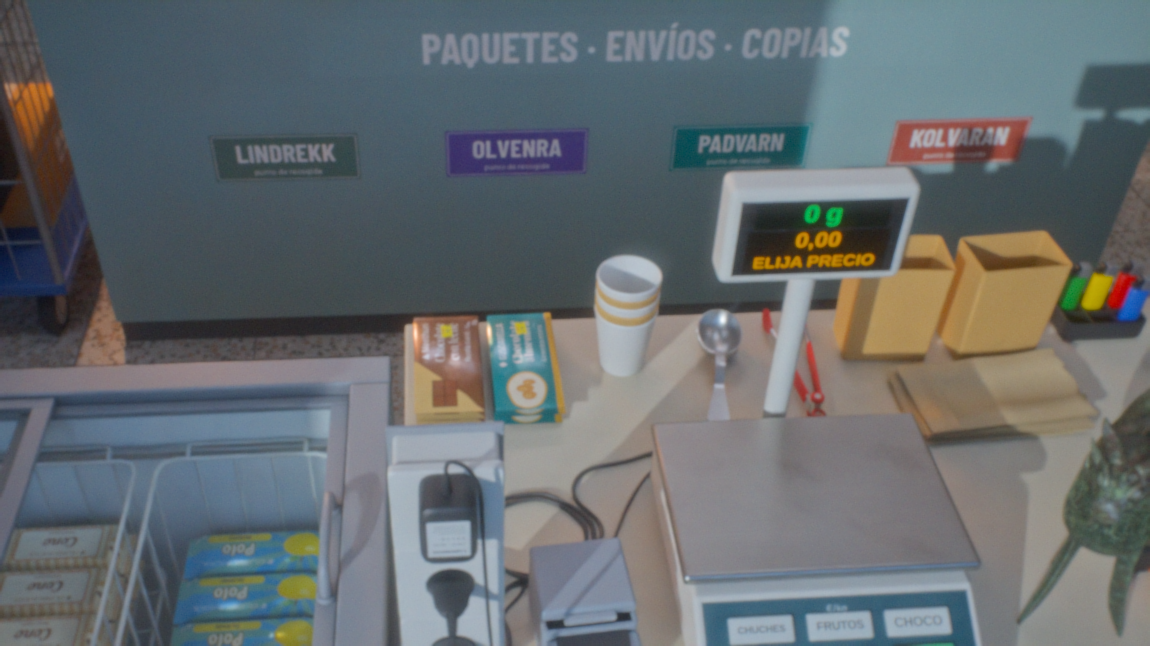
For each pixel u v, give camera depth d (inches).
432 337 54.70
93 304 114.90
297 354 109.89
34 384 56.08
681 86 96.70
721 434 46.46
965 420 51.83
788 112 99.02
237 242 103.26
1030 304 54.11
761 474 44.88
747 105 98.30
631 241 106.33
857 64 96.62
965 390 53.23
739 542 42.35
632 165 101.19
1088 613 45.19
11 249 108.87
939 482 44.73
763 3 92.60
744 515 43.32
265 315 108.62
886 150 102.19
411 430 34.86
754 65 95.96
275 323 110.70
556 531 47.77
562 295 109.70
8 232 110.84
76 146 96.20
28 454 52.89
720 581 41.36
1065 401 52.70
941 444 51.88
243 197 100.38
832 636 41.00
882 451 45.91
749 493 44.14
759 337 57.16
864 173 41.55
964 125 101.15
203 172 98.56
